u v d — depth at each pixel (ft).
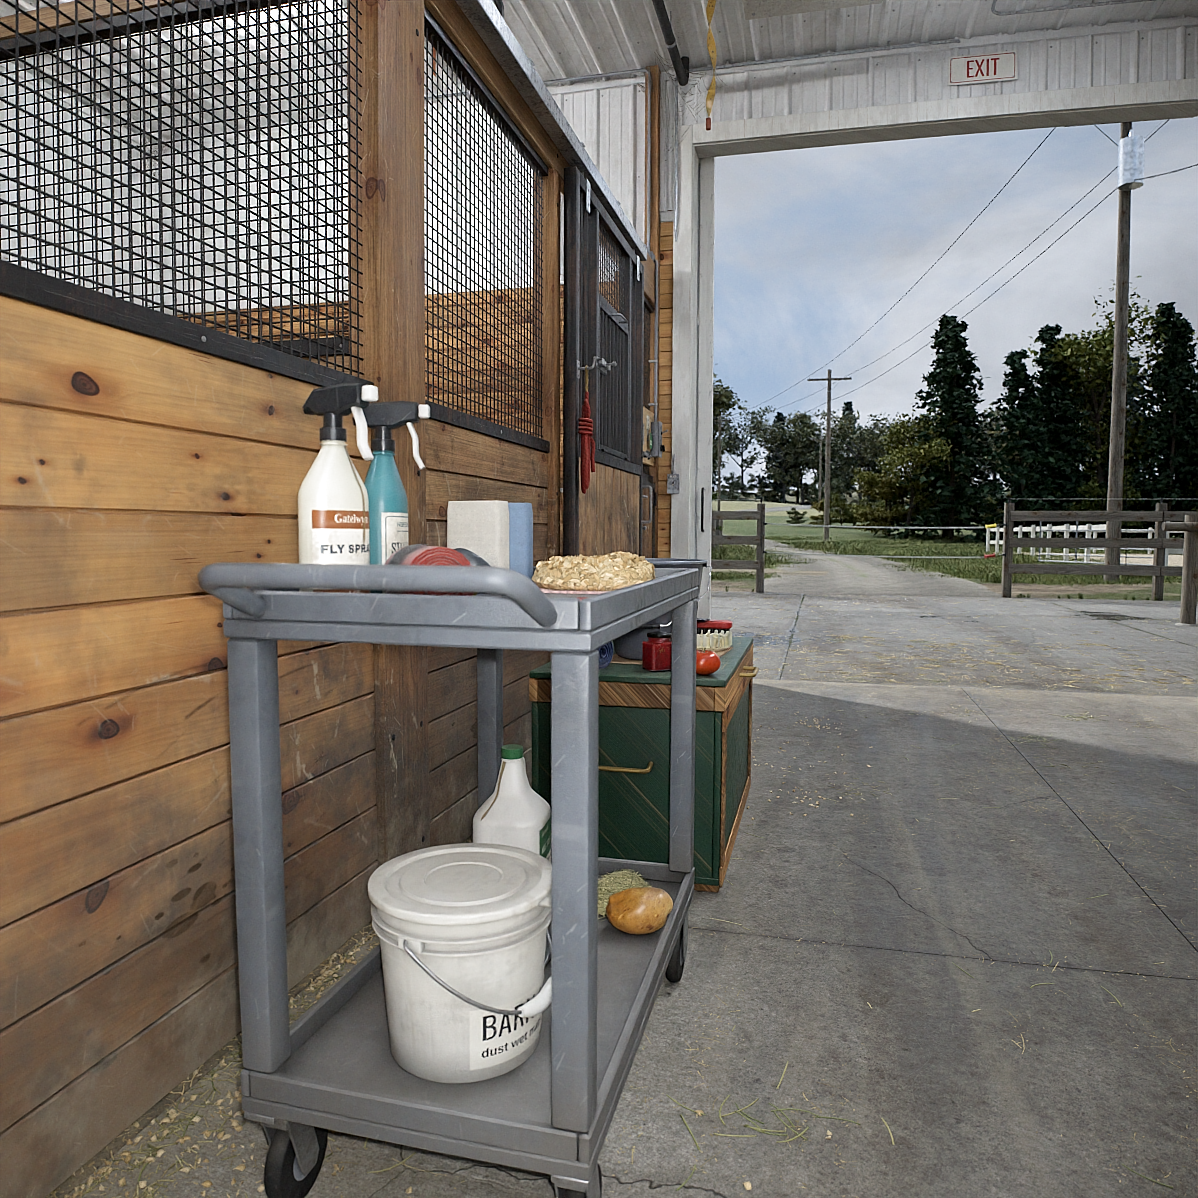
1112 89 14.821
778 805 9.493
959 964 5.943
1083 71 14.985
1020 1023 5.202
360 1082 3.666
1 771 3.528
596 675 3.150
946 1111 4.399
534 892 3.766
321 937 5.912
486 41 7.977
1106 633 26.070
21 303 3.564
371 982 4.503
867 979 5.752
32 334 3.621
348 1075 3.713
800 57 16.018
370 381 6.374
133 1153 4.047
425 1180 3.919
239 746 3.439
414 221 6.876
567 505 10.782
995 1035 5.079
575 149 10.315
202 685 4.718
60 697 3.812
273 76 16.916
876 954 6.099
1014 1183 3.883
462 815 8.270
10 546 3.550
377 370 6.406
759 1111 4.416
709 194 17.426
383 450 4.003
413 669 7.056
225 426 4.851
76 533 3.877
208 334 4.662
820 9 14.441
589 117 17.225
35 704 3.686
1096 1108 4.396
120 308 4.060
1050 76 15.123
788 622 29.057
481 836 5.431
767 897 7.078
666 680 7.027
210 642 4.776
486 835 5.420
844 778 10.542
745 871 7.628
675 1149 4.136
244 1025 3.531
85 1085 3.954
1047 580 53.106
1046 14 14.629
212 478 4.757
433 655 7.574
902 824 8.860
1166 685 17.014
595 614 3.090
